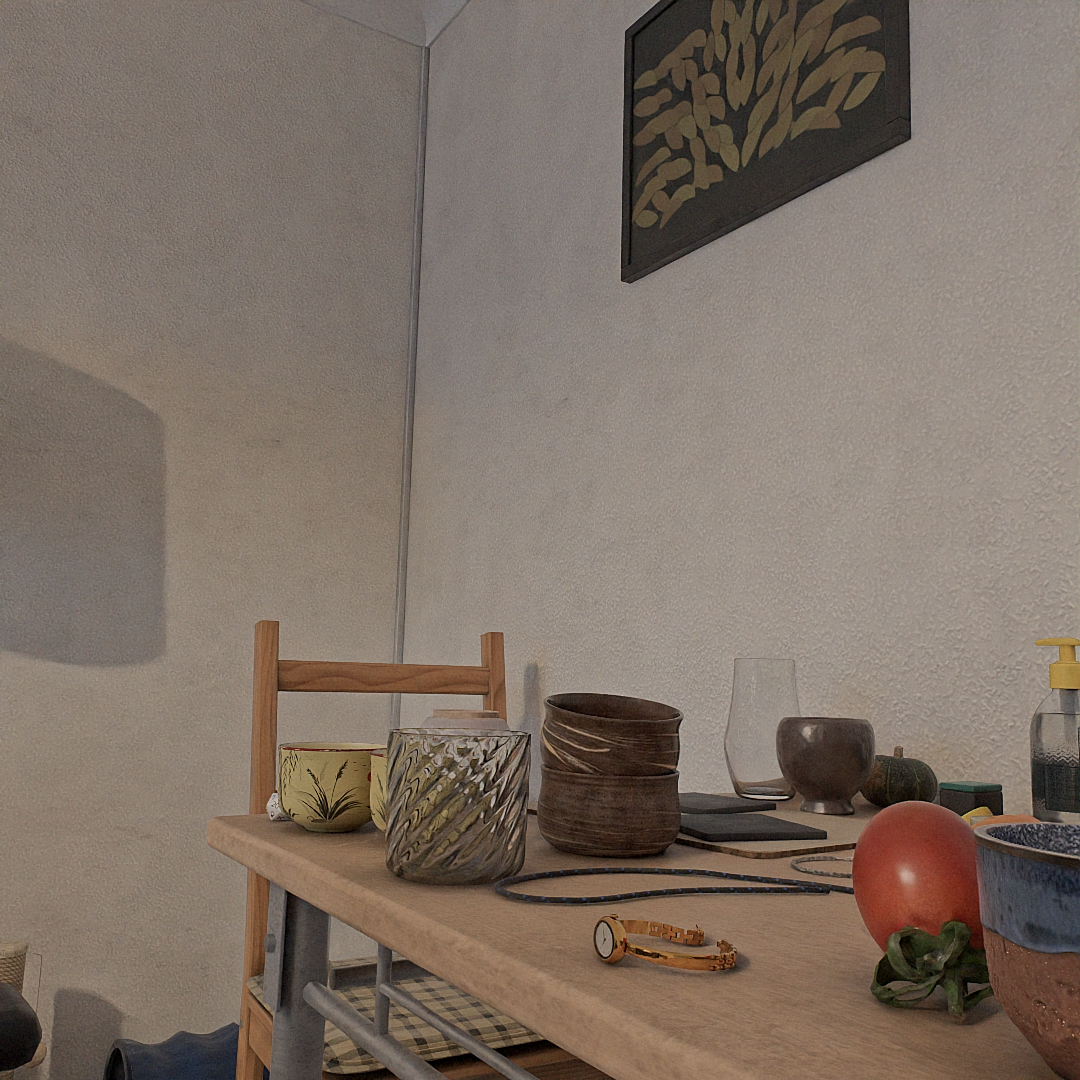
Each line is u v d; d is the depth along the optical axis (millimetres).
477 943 452
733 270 1415
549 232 1851
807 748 933
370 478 2227
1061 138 1019
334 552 2167
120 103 2028
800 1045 334
